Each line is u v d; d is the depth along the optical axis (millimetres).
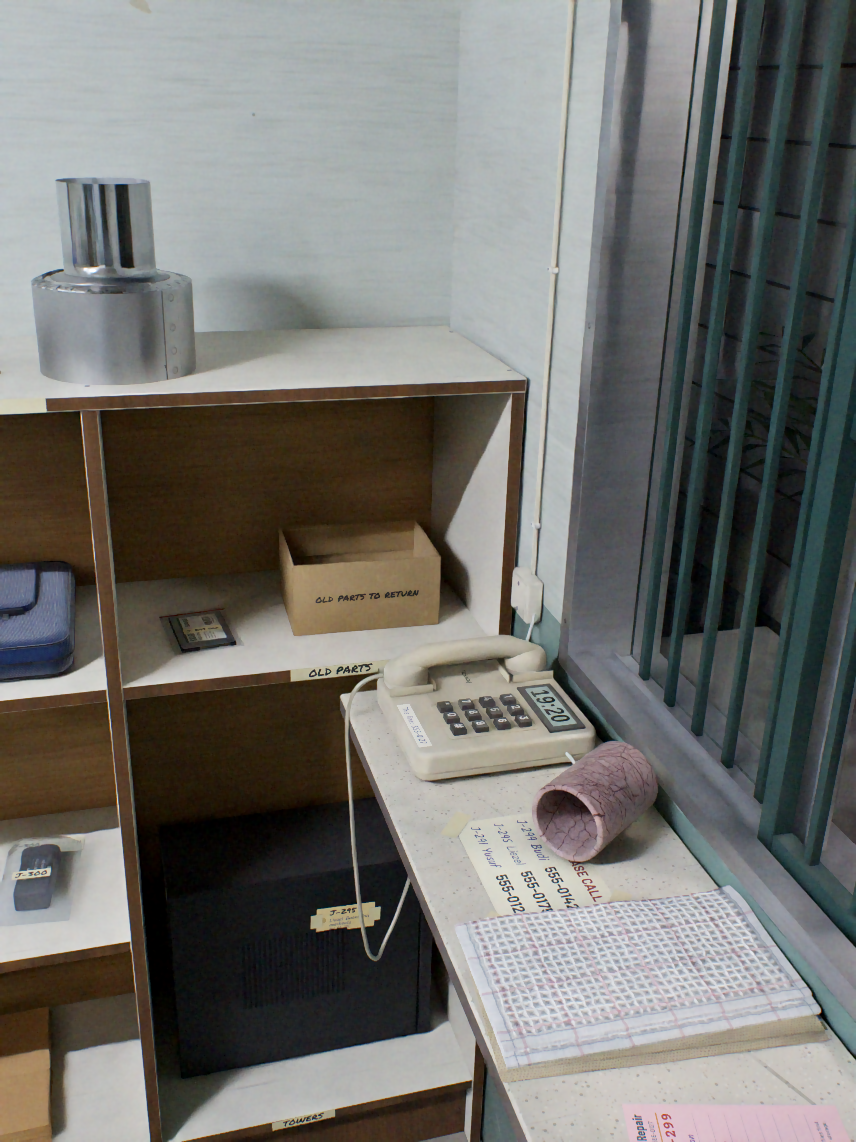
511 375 1349
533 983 864
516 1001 846
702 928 927
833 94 874
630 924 928
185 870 1664
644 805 1041
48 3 1352
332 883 1681
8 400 1186
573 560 1265
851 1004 825
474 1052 1749
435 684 1225
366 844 1734
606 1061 805
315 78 1466
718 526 1082
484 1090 1799
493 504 1444
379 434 1663
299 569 1457
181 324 1277
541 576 1366
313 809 1815
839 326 882
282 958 1708
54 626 1381
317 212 1530
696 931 924
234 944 1674
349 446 1658
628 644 1325
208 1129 1673
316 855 1705
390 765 1157
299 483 1658
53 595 1467
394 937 1754
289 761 1834
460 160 1534
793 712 926
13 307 1470
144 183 1234
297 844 1729
